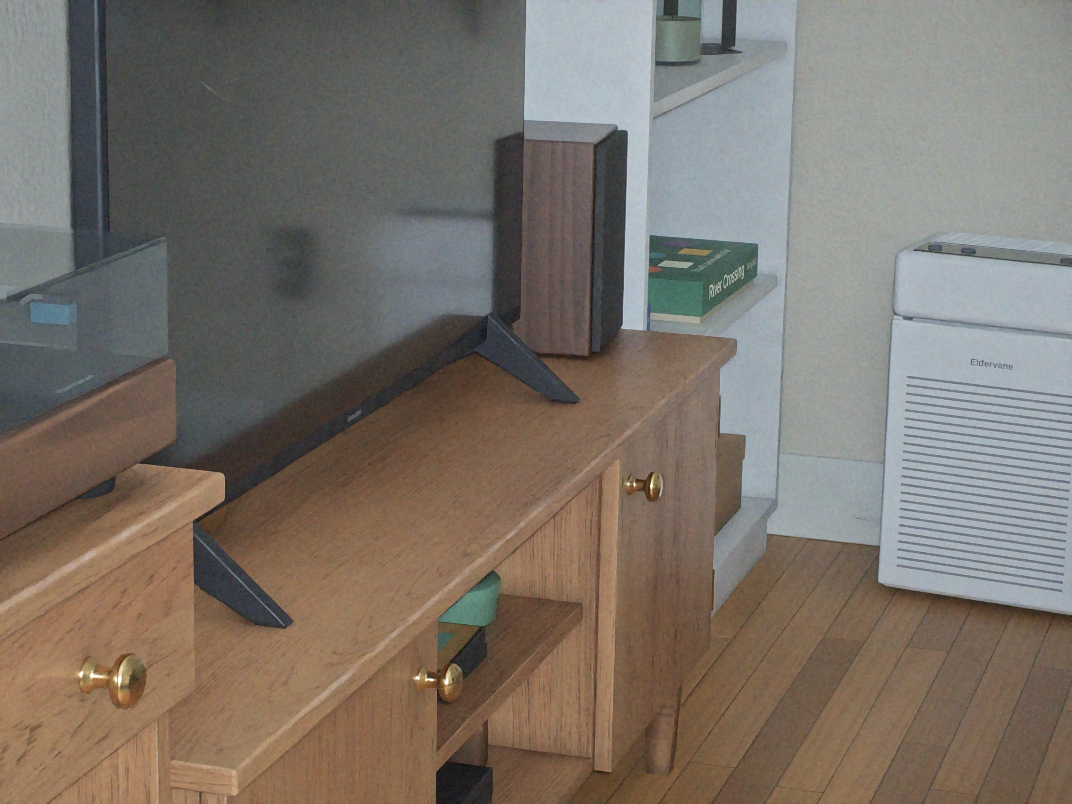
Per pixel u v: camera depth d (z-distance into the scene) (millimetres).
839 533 4055
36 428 1440
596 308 2905
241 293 2127
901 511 3774
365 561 2195
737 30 3822
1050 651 3589
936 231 3919
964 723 3318
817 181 3957
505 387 2790
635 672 2794
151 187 1952
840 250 3970
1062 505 3668
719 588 3727
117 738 1559
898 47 3876
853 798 3076
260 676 1923
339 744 1970
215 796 1777
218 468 2115
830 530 4058
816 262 3986
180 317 2021
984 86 3850
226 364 2111
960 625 3687
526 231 2897
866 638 3626
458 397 2744
